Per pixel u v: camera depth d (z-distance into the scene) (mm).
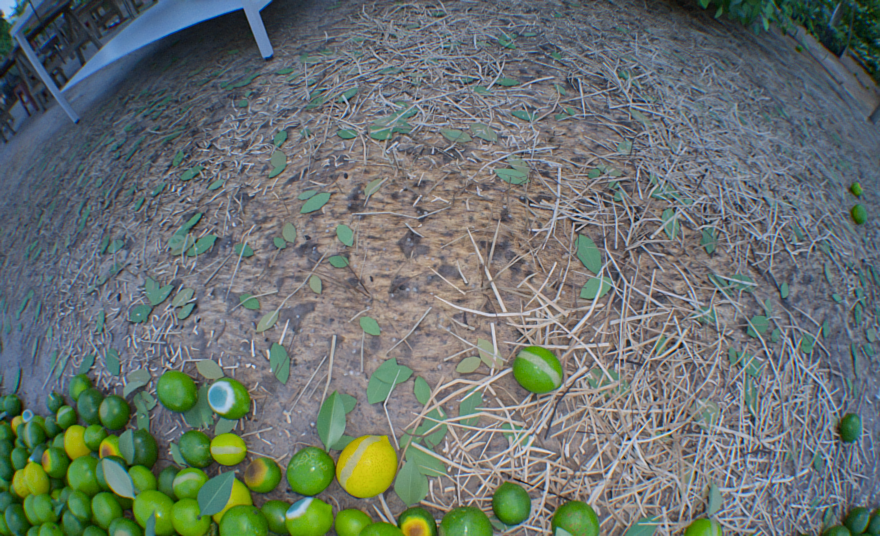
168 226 638
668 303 519
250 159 713
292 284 560
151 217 661
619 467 401
